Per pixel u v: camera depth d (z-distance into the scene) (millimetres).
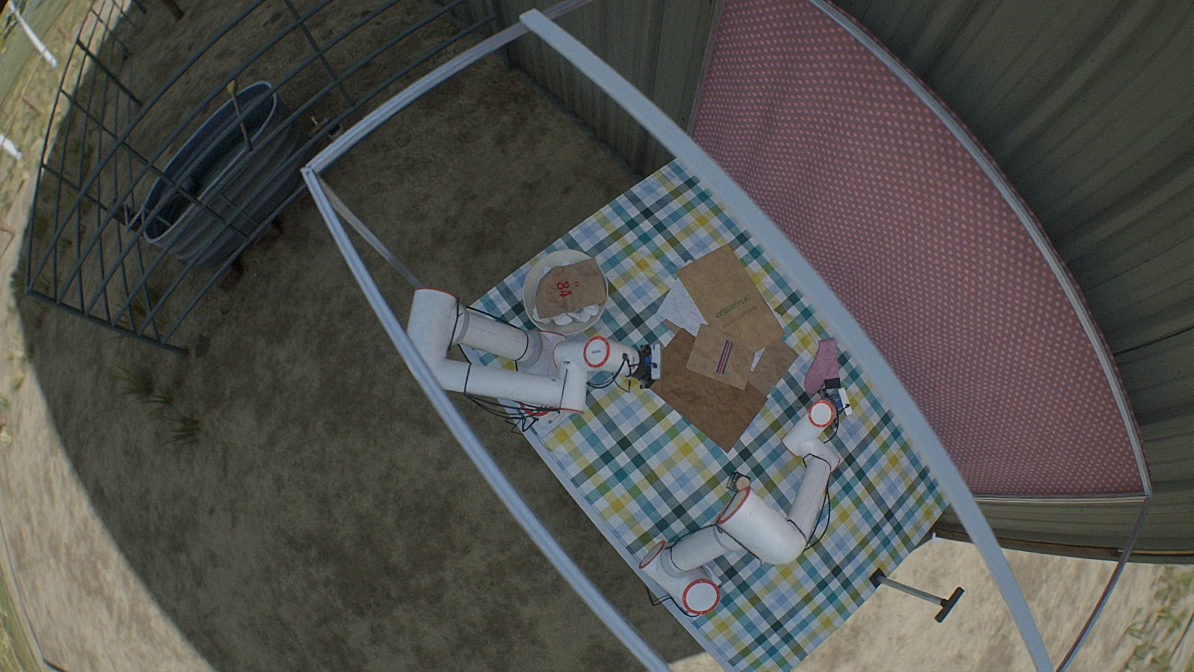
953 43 755
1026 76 637
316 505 2362
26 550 1981
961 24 698
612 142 2746
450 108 2897
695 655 2213
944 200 968
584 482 1646
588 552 2340
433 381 656
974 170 824
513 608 2271
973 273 1011
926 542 2315
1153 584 2011
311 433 2450
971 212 900
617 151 2793
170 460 2378
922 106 842
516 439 2460
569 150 2812
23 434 2312
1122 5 275
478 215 2720
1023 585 2202
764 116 1378
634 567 1585
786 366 1729
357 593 2260
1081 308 687
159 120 3065
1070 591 2147
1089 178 628
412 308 1213
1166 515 649
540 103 2895
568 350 1302
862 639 2200
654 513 1623
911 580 2268
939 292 1177
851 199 1277
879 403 1700
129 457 2363
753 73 1261
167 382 2496
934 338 1296
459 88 2936
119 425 2413
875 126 1010
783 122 1305
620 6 1696
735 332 1753
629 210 1856
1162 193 424
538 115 2873
